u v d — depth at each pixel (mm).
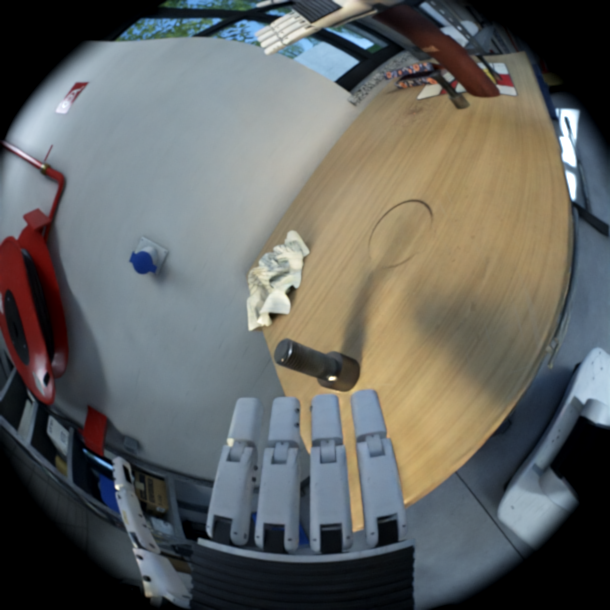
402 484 111
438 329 149
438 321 152
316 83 464
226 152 494
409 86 351
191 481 865
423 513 601
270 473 81
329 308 266
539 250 93
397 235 224
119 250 492
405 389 150
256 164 529
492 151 141
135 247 507
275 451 93
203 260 582
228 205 550
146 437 735
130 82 246
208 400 748
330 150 553
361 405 111
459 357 127
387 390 162
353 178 362
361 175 344
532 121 66
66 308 464
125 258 506
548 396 428
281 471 82
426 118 255
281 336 326
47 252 324
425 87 291
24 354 210
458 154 184
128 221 474
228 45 312
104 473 720
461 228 161
